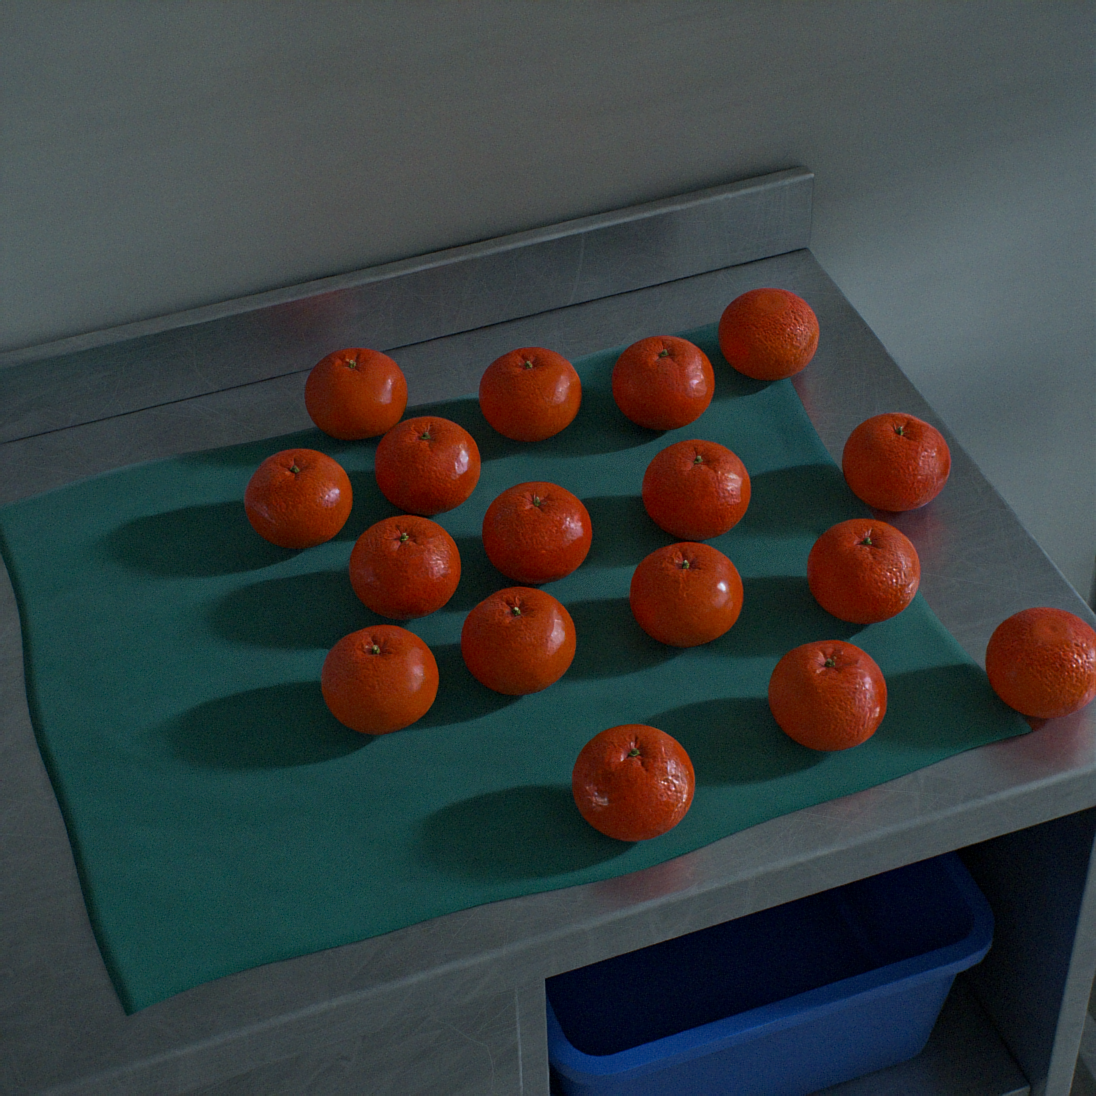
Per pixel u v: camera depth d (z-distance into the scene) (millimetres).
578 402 1472
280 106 1438
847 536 1343
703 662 1345
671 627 1323
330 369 1466
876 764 1285
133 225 1455
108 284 1476
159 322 1490
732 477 1393
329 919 1216
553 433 1471
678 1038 1453
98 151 1414
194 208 1463
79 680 1346
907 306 1729
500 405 1458
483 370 1544
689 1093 1516
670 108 1541
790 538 1418
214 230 1478
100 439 1502
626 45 1498
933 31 1577
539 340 1566
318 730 1314
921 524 1426
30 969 1200
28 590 1401
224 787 1285
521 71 1483
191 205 1461
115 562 1417
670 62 1518
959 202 1682
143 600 1393
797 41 1543
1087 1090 2136
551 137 1523
